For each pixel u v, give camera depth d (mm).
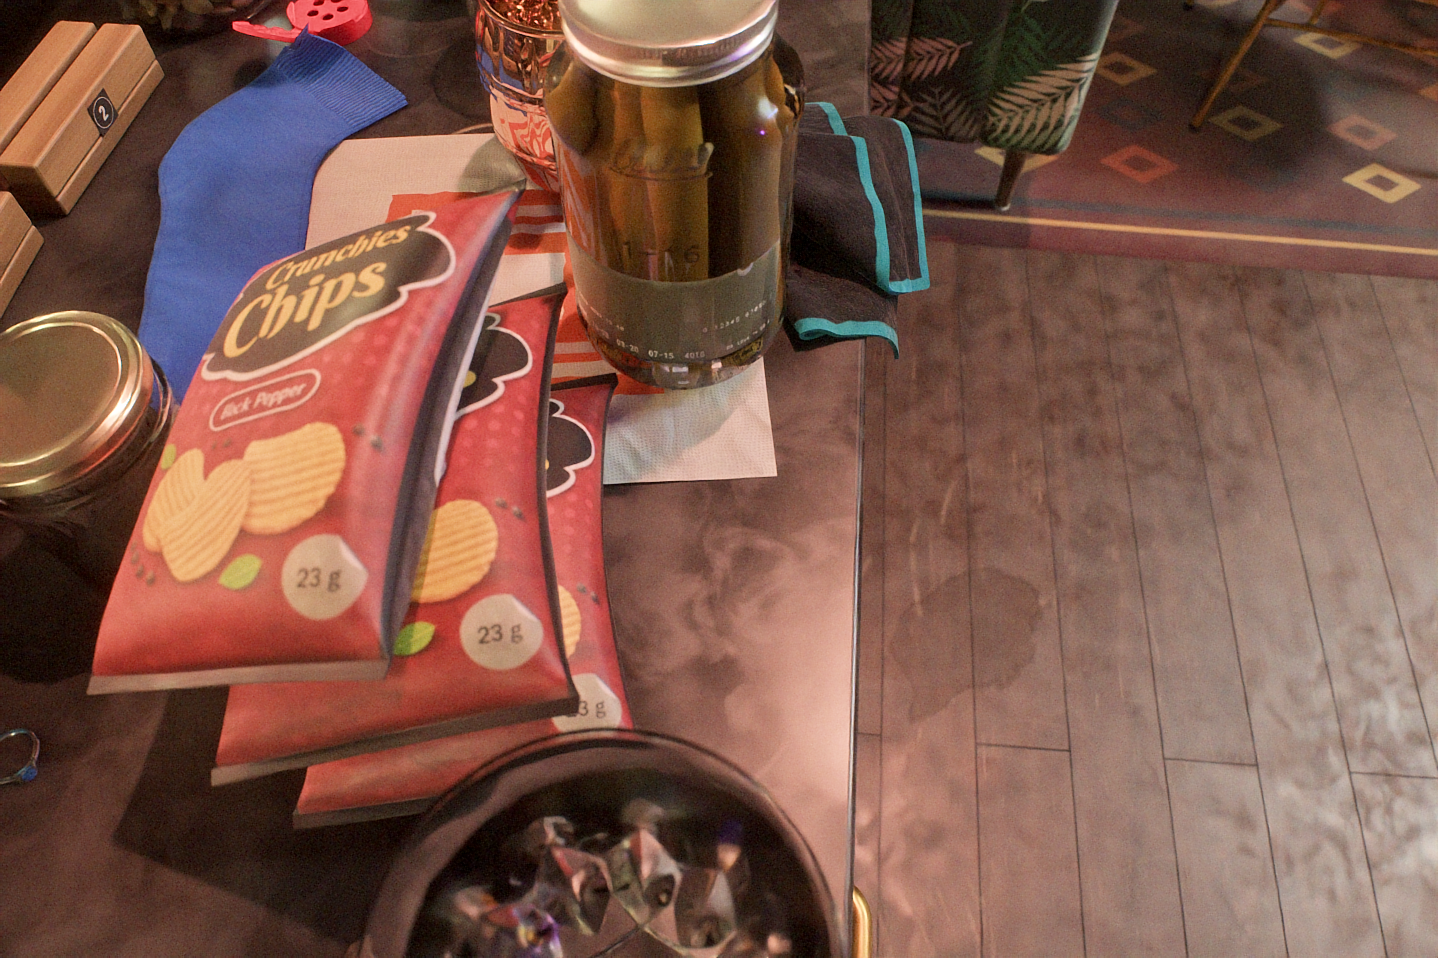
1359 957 1133
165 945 328
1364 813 1221
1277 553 1416
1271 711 1293
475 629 290
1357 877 1181
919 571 1406
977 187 1808
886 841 1213
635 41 304
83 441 322
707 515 415
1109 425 1535
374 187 518
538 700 289
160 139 544
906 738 1280
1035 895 1177
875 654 1341
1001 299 1671
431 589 297
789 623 390
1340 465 1494
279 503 266
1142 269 1707
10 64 615
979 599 1382
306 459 270
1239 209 1779
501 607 293
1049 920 1162
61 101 510
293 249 489
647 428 436
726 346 411
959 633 1356
